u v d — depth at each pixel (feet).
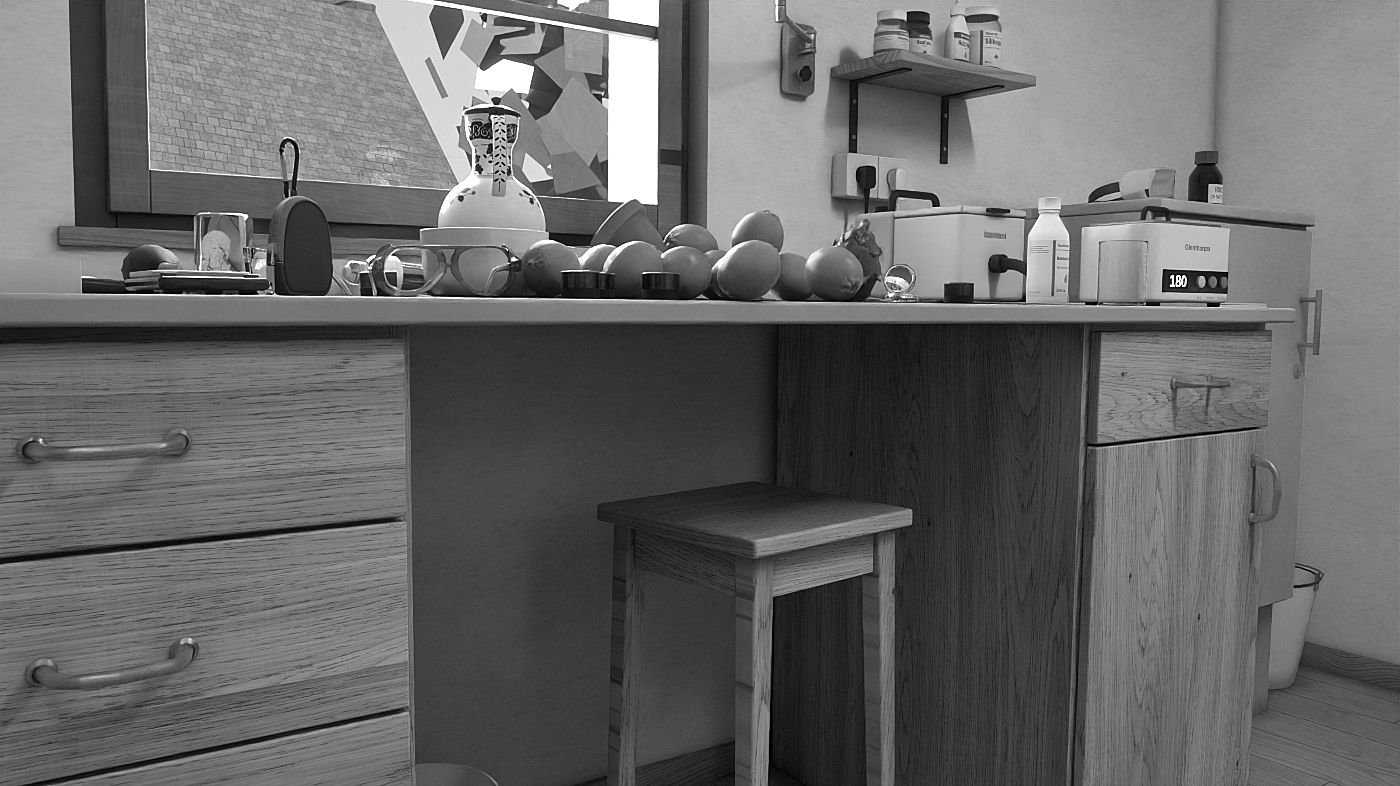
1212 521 5.457
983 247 5.932
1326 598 8.746
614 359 6.105
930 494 5.666
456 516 5.628
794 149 6.739
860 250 4.448
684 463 6.428
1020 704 5.224
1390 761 6.981
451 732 5.694
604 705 6.225
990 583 5.353
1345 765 6.920
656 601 6.381
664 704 6.465
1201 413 5.330
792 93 6.654
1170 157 9.040
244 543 2.803
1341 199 8.540
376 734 3.040
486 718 5.804
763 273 3.566
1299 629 8.249
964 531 5.481
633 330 6.163
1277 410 7.351
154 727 2.708
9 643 2.515
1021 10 7.854
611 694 4.947
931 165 7.434
